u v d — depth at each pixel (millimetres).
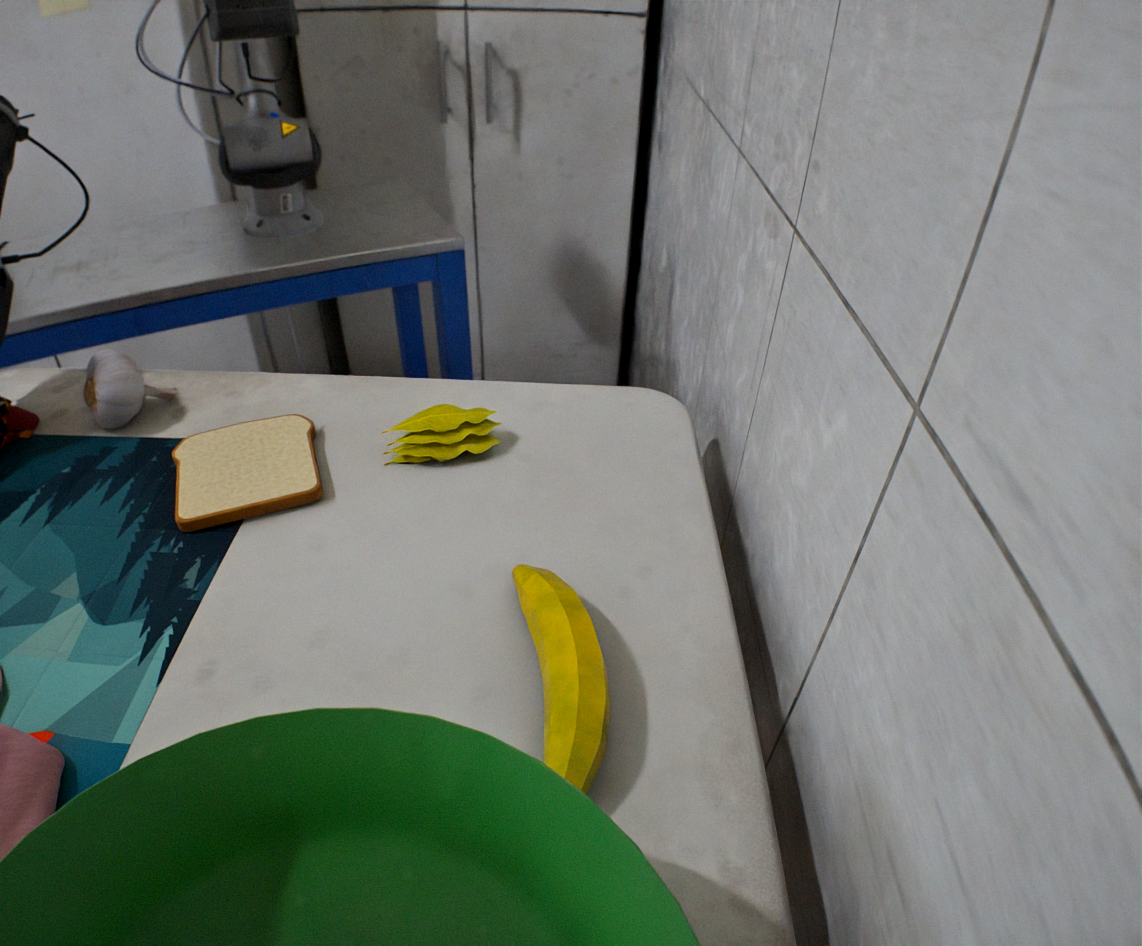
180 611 393
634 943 212
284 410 565
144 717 336
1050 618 170
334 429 546
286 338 1472
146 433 533
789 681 384
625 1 1211
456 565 434
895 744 252
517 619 402
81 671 354
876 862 256
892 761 253
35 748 297
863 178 307
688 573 436
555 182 1423
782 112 442
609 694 364
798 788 355
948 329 230
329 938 253
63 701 338
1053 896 154
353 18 1233
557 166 1403
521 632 394
